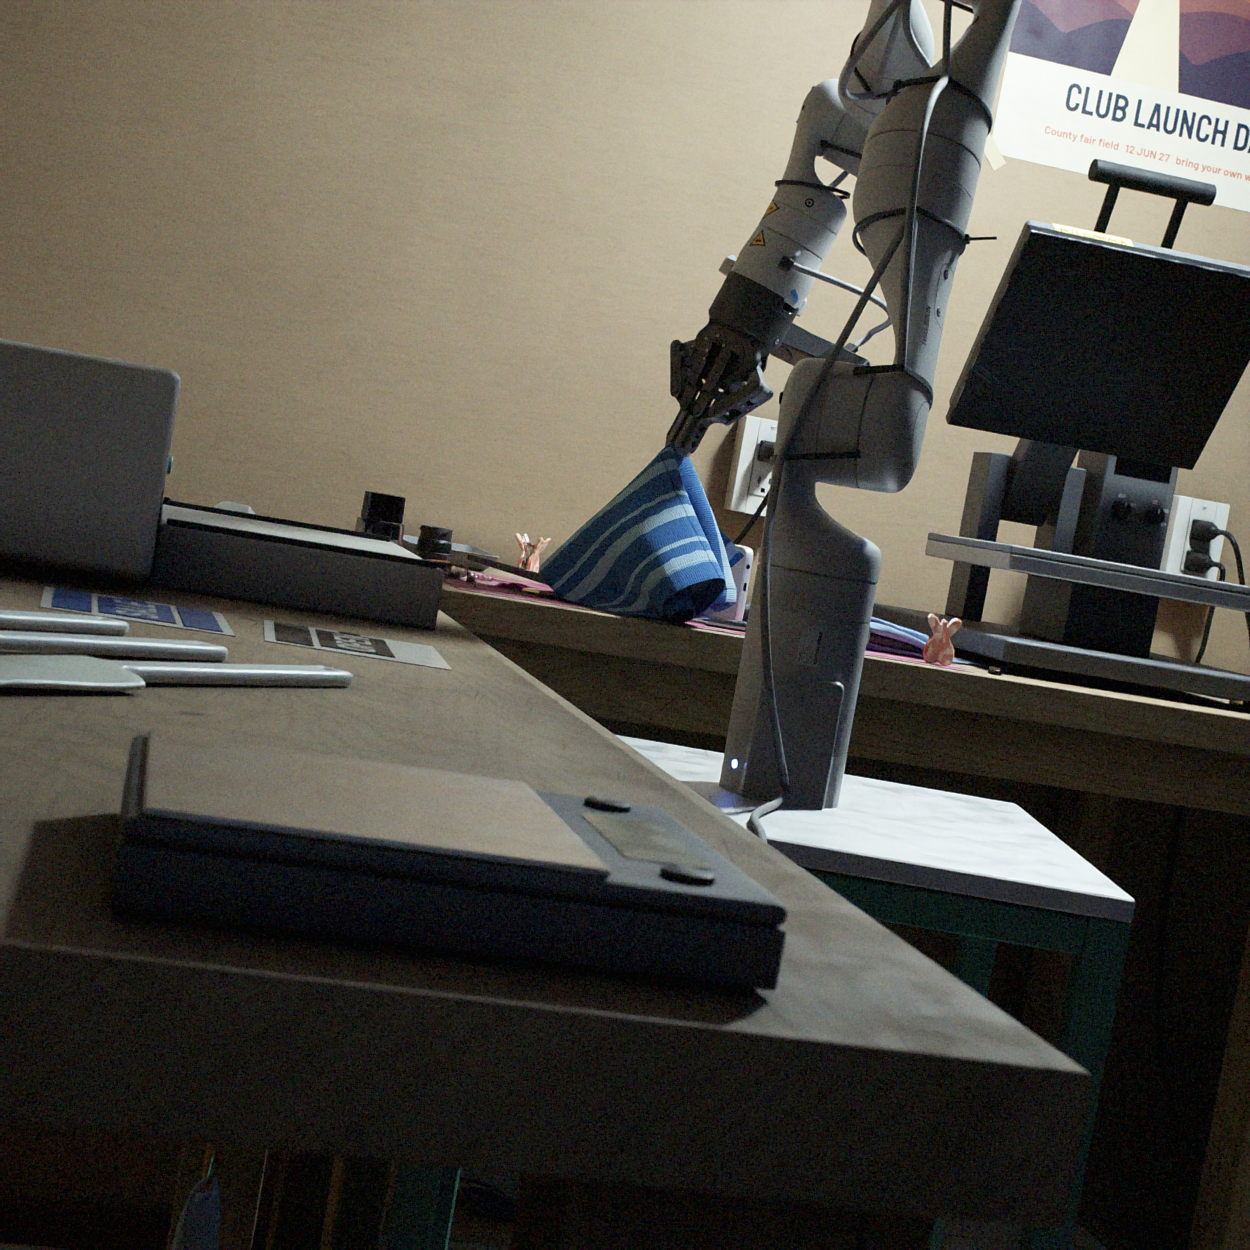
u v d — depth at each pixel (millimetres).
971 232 2698
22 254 2467
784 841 1445
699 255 2630
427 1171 1458
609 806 598
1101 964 1450
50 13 2449
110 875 511
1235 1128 2232
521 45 2561
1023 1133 481
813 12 2630
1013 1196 482
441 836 499
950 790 2762
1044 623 2333
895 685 2047
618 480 2635
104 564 1297
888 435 1605
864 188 1677
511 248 2581
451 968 477
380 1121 450
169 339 2509
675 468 2050
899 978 552
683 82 2606
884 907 1449
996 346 2364
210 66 2490
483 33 2551
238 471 2540
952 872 1446
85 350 2491
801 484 1635
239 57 2496
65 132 2464
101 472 1292
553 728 981
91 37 2460
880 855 1449
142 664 876
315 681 974
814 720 1624
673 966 495
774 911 499
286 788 529
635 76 2593
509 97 2564
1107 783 2125
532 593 2074
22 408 1279
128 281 2494
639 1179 463
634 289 2617
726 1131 466
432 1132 453
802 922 606
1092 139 2719
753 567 2681
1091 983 1451
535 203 2582
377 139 2537
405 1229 1460
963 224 1677
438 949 484
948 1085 476
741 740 1643
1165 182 2350
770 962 500
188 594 1379
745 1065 466
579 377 2613
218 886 472
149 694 853
